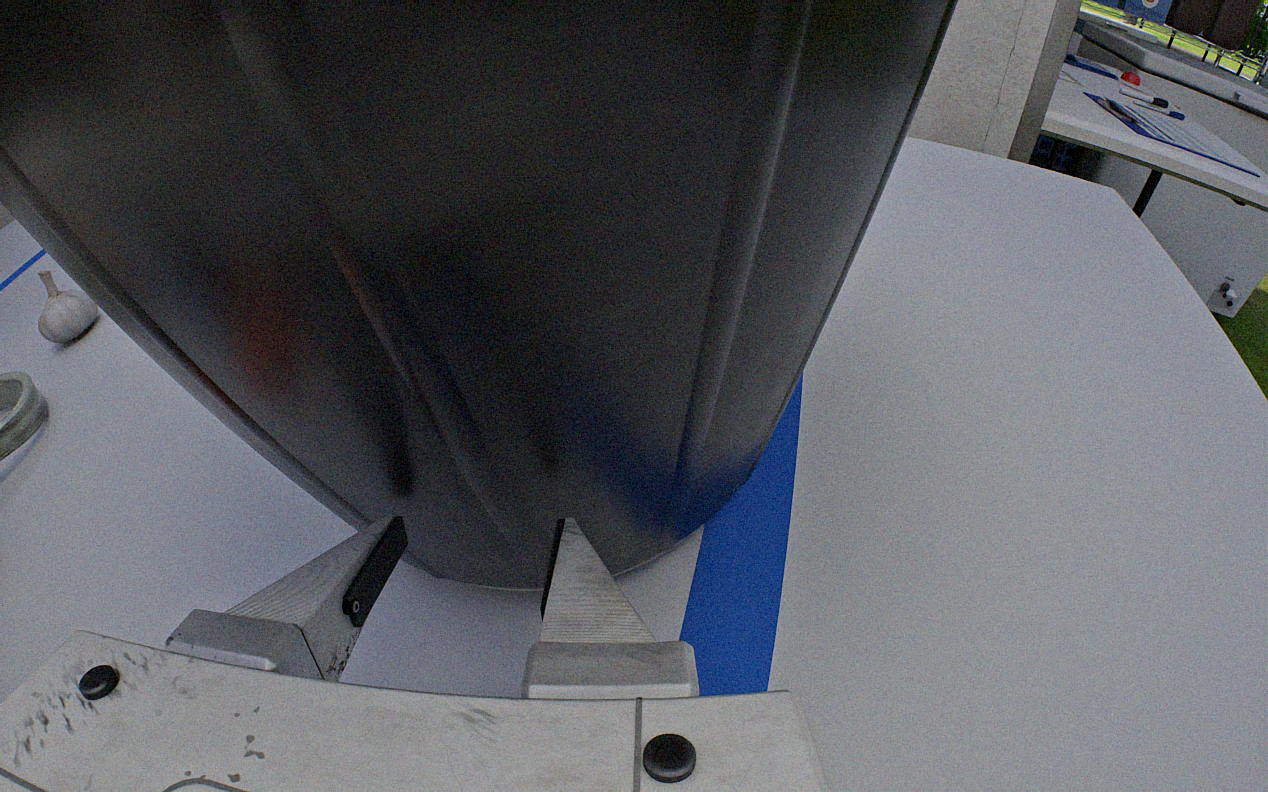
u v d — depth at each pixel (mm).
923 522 239
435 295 70
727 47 55
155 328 73
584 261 74
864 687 190
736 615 214
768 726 58
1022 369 306
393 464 108
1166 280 385
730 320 100
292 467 118
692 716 60
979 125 704
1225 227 1263
